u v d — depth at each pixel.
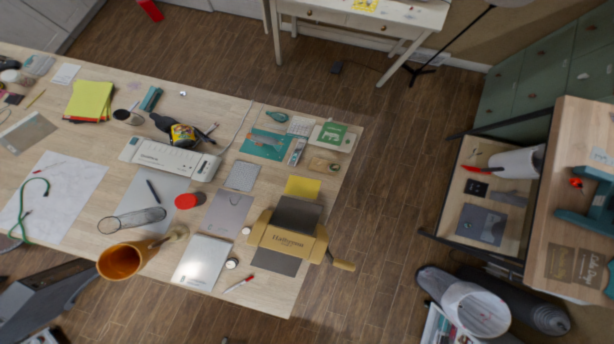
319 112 1.806
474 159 1.482
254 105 0.855
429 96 1.833
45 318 1.327
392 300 1.477
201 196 0.733
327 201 0.766
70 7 1.817
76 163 0.803
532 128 1.359
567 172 0.883
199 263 0.709
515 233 1.369
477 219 1.380
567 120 0.936
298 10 1.257
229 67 1.912
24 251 1.567
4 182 0.790
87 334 1.443
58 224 0.753
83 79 0.887
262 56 1.936
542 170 0.955
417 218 1.602
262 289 0.702
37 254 1.561
